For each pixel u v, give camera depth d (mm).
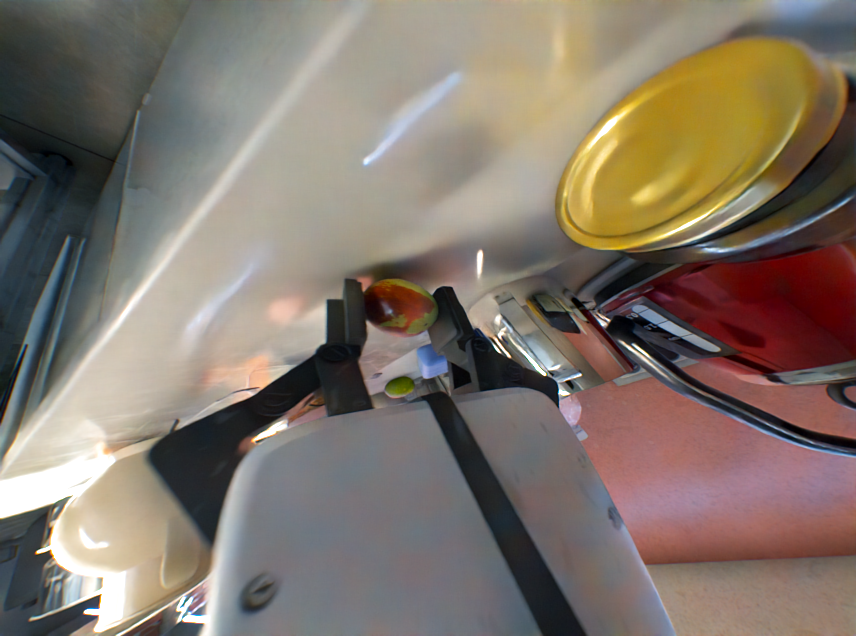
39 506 388
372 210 77
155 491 205
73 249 597
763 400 403
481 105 59
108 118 496
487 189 86
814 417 375
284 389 68
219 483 54
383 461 55
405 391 429
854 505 344
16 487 234
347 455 54
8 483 212
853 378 176
